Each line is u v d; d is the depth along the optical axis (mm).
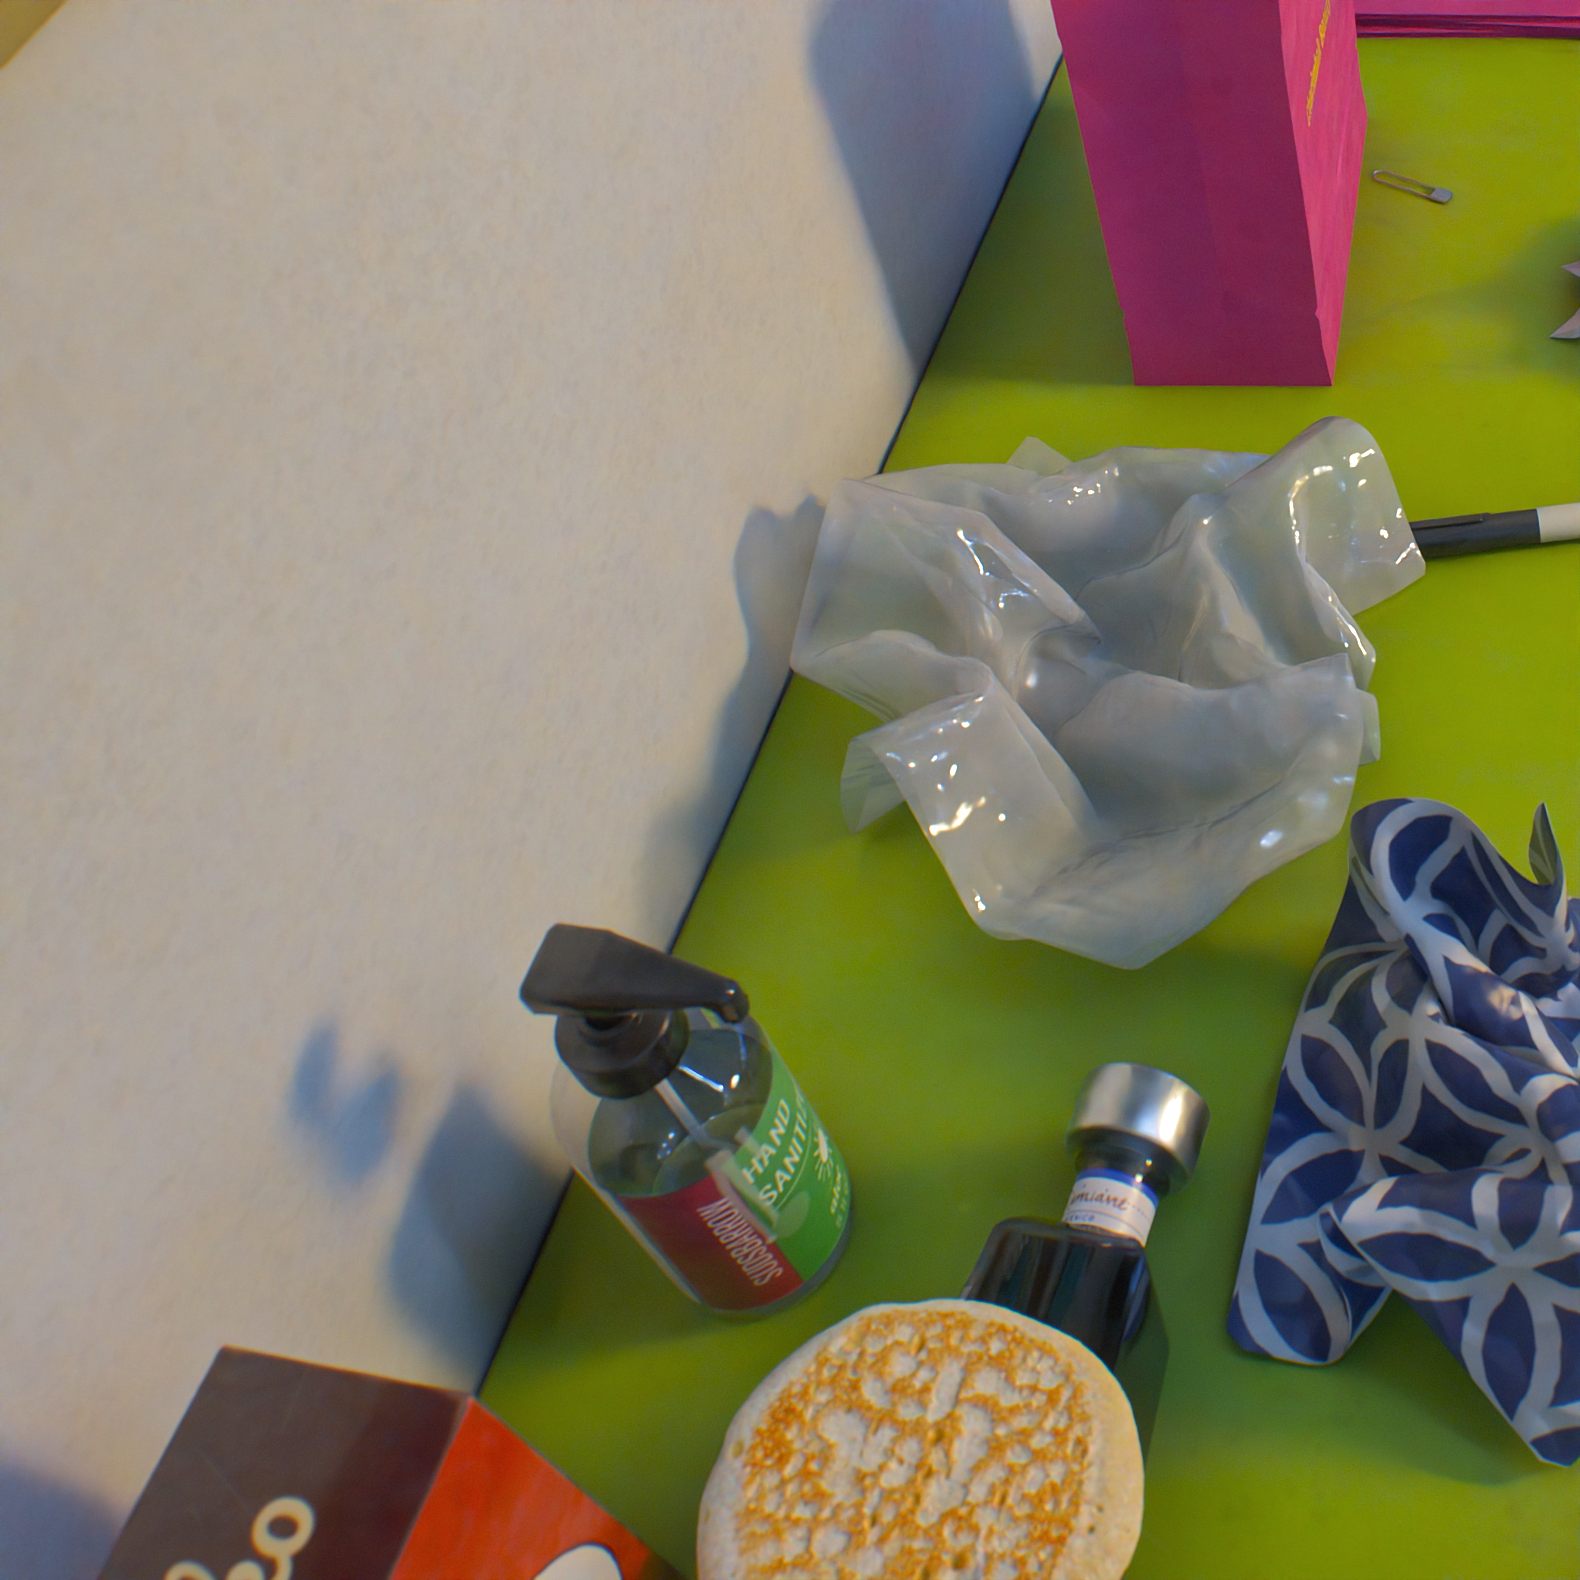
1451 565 790
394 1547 402
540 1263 634
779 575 773
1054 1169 640
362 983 547
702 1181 550
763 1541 493
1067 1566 485
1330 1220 581
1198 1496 571
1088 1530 493
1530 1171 574
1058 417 864
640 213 657
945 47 895
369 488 536
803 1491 502
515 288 593
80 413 440
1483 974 608
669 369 682
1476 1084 585
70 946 448
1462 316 884
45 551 433
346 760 534
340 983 538
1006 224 953
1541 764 725
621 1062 526
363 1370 559
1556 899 602
